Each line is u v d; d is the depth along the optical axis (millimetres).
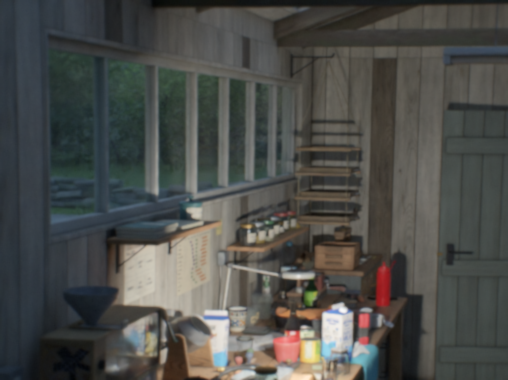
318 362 3906
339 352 3702
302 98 5934
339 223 5486
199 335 3326
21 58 2664
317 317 4544
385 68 6105
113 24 3229
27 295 2748
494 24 5949
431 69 6050
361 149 6188
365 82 6139
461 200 5907
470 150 5857
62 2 2882
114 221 3370
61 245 2930
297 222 5533
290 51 5592
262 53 5012
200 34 4068
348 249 5505
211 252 4331
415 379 6257
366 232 6238
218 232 4413
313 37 5246
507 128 5867
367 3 3384
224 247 4516
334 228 6276
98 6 3115
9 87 2608
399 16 6055
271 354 4026
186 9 3895
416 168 6132
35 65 2738
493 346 6013
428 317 6216
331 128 6212
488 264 5937
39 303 2818
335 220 5510
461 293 5971
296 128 5951
